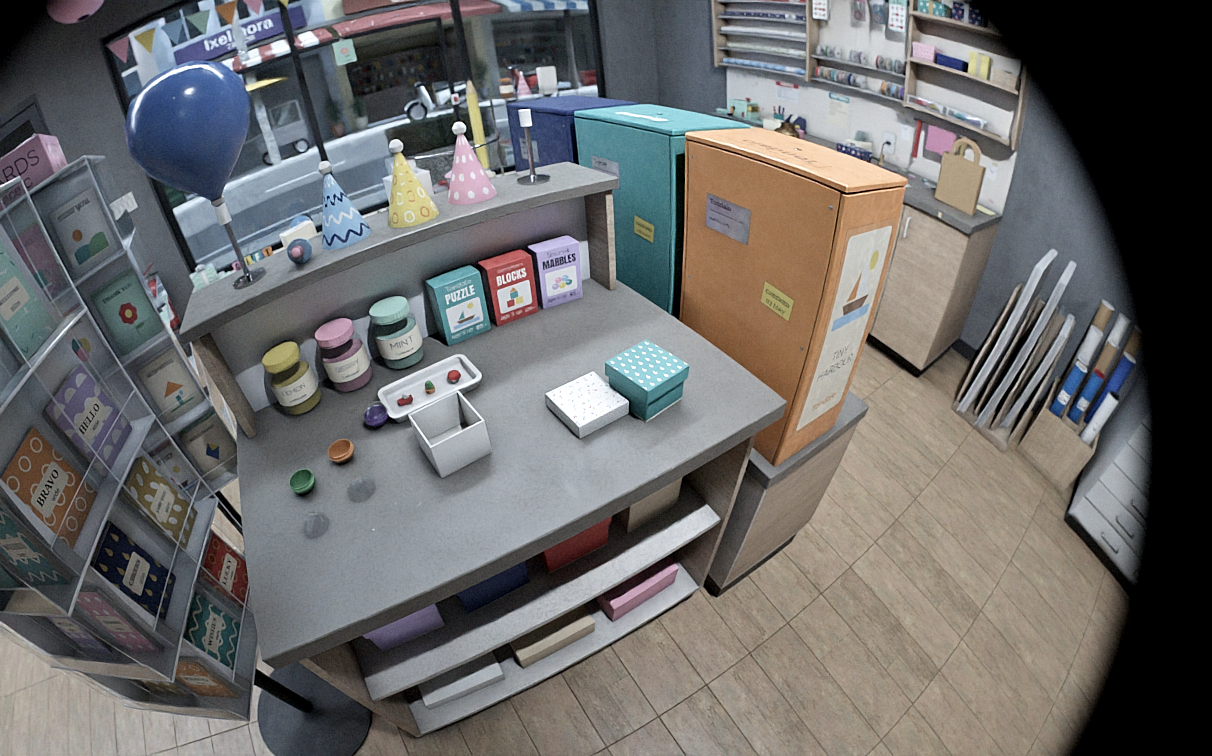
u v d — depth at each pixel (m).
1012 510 1.285
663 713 1.178
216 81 0.489
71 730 1.192
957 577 1.197
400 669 0.934
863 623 1.206
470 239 0.943
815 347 0.722
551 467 0.741
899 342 1.861
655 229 0.980
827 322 0.692
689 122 0.826
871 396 1.864
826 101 1.983
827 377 0.816
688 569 1.334
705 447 0.723
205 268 2.301
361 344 0.922
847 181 0.521
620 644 1.347
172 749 1.185
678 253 0.975
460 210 0.833
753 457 0.979
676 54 2.802
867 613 1.224
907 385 1.875
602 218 0.964
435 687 1.170
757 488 0.991
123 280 0.805
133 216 2.231
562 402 0.797
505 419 0.828
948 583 1.195
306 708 1.239
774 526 1.189
